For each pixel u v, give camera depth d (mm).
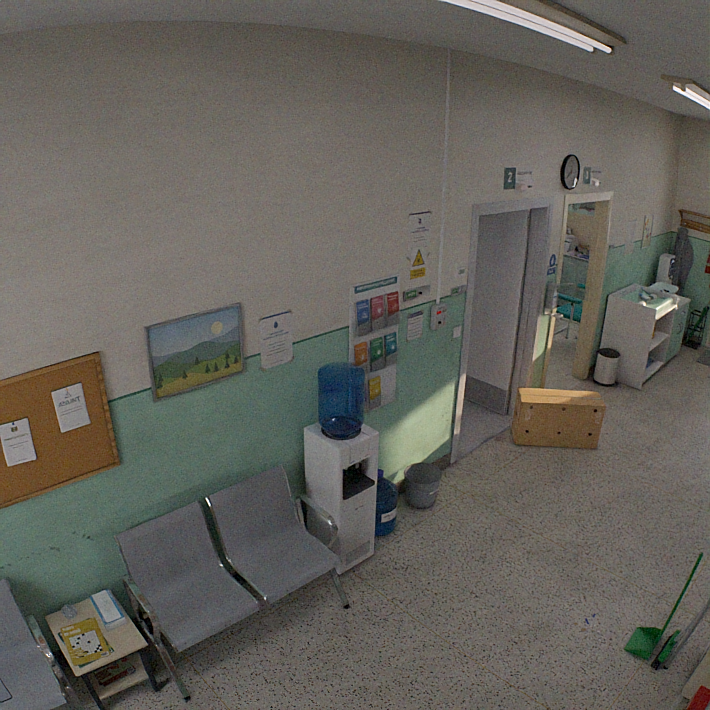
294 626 3186
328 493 3397
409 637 3117
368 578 3574
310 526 3674
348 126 3001
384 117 3150
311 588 3483
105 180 2226
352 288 3388
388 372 3851
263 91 2587
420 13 2154
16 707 1968
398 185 3396
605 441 5085
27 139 1928
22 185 1982
